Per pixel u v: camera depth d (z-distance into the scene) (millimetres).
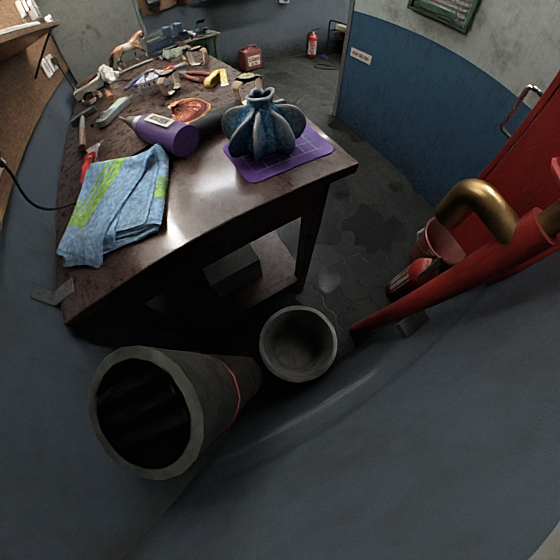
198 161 386
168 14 1156
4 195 204
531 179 235
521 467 63
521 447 76
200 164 383
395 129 1277
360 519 115
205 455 500
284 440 404
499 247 255
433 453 141
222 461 437
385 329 1041
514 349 175
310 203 493
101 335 403
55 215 381
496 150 749
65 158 437
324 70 2083
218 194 357
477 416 142
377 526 99
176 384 228
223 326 1142
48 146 389
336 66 2147
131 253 326
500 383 153
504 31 302
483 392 164
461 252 1028
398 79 986
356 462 204
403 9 589
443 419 177
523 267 325
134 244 331
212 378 304
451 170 1084
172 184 369
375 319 791
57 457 152
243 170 370
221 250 466
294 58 2234
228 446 555
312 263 1247
